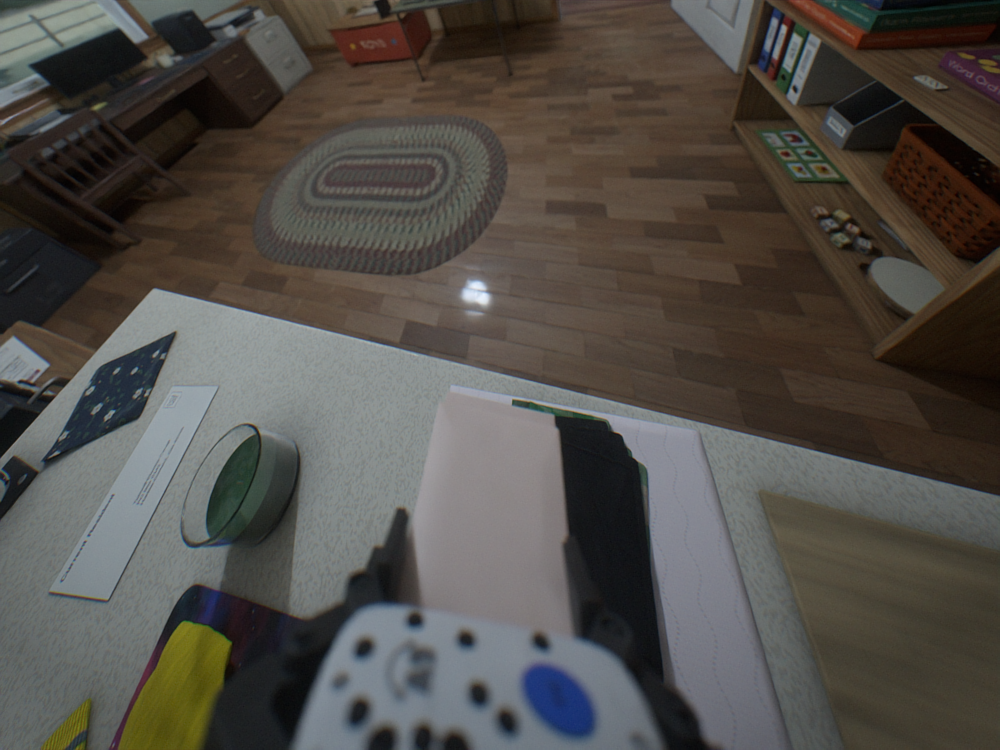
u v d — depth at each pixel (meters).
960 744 0.204
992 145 0.597
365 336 1.236
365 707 0.079
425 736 0.074
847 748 0.212
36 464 0.456
